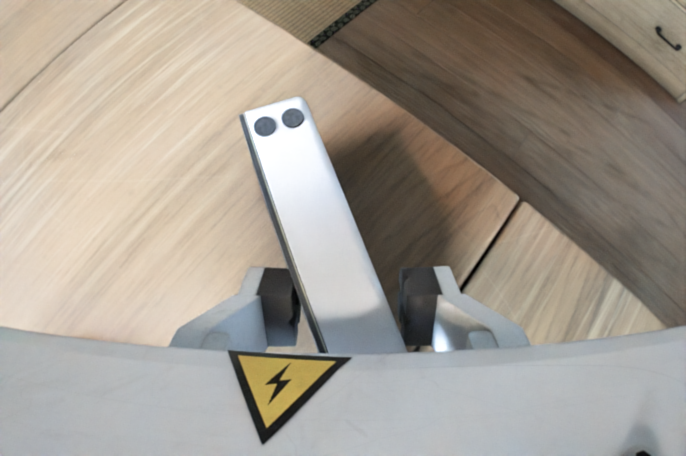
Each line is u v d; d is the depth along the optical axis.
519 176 1.018
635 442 0.052
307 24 1.118
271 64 0.201
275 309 0.109
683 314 0.933
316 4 1.148
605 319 0.172
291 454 0.054
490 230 0.182
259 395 0.064
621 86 1.171
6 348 0.067
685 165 1.099
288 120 0.126
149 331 0.155
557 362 0.070
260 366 0.071
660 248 0.991
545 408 0.061
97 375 0.065
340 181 0.183
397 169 0.187
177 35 0.204
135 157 0.179
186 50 0.201
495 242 0.182
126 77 0.193
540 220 0.186
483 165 1.018
